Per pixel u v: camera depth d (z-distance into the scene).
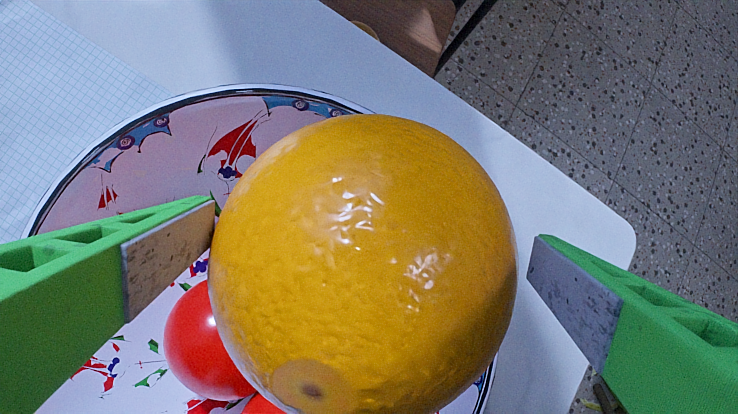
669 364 0.051
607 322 0.065
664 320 0.055
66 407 0.191
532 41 1.261
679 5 1.466
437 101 0.328
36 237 0.058
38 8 0.261
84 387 0.202
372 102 0.315
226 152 0.239
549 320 0.332
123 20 0.275
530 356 0.324
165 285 0.077
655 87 1.377
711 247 1.364
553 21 1.292
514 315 0.324
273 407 0.201
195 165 0.235
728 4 1.553
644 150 1.328
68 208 0.195
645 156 1.326
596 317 0.069
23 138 0.251
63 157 0.256
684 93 1.412
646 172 1.320
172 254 0.079
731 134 1.457
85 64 0.266
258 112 0.228
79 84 0.263
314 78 0.305
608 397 1.189
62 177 0.187
